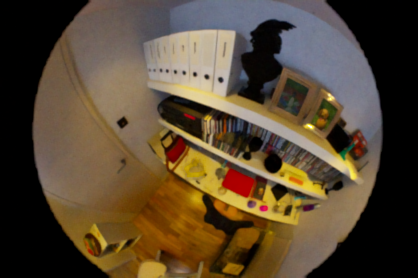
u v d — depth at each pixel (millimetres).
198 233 1046
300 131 351
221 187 946
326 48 160
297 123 370
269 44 268
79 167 298
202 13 381
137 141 842
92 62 231
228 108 476
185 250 805
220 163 1194
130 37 349
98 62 267
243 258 633
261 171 669
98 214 409
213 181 1036
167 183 1605
